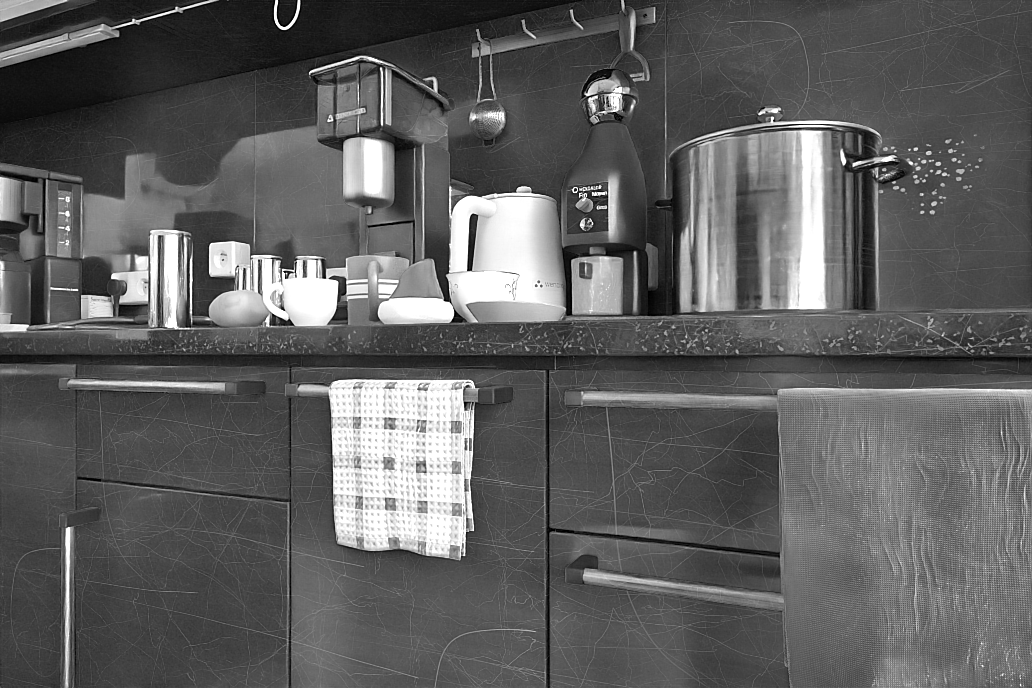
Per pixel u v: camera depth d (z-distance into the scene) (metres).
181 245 0.927
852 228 0.799
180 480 0.800
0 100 1.700
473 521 0.648
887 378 0.512
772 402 0.504
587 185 0.938
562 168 1.227
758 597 0.507
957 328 0.477
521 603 0.627
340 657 0.707
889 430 0.469
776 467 0.542
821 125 0.787
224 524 0.772
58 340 0.859
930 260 0.999
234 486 0.767
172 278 0.919
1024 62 0.956
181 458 0.800
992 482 0.442
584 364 0.627
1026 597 0.437
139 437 0.828
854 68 1.041
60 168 1.777
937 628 0.454
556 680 0.613
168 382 0.754
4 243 1.368
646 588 0.540
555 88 1.234
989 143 0.971
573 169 0.967
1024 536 0.438
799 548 0.494
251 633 0.755
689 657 0.567
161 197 1.629
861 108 1.037
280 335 0.717
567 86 1.225
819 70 1.060
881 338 0.496
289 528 0.738
